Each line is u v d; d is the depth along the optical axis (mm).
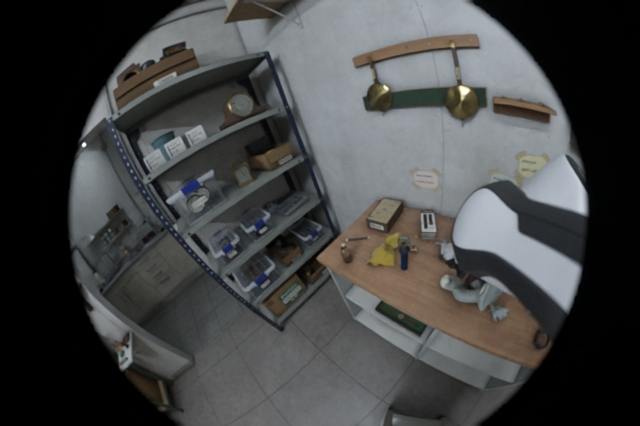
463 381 623
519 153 384
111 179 1419
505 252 83
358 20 448
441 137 583
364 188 1080
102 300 584
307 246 1470
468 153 539
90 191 1147
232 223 1288
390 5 335
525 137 339
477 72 339
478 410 426
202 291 2047
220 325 1559
